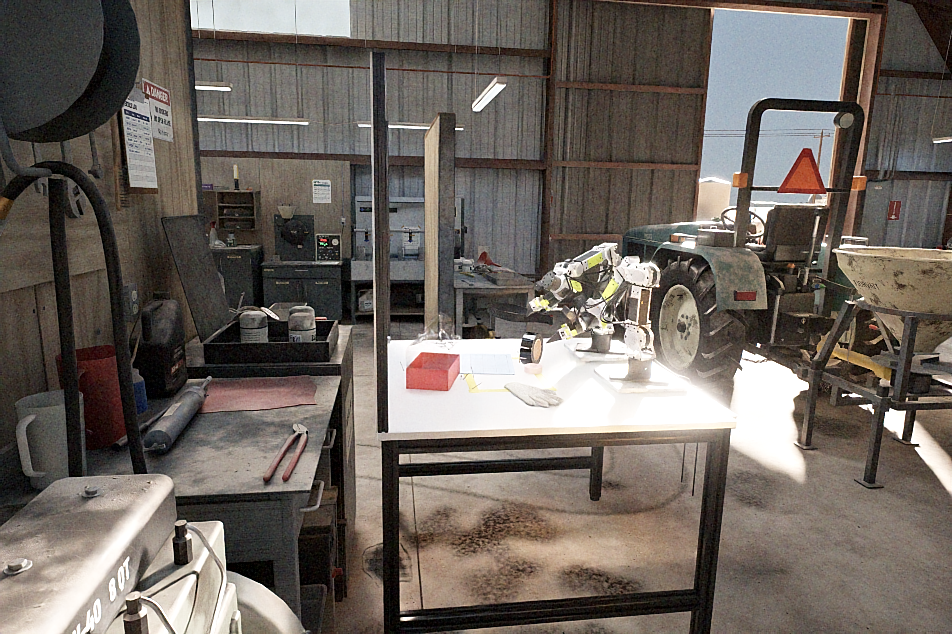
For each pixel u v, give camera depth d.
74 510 0.683
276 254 7.187
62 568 0.577
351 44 7.084
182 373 1.818
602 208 8.264
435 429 1.712
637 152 8.190
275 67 7.197
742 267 4.025
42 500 0.704
